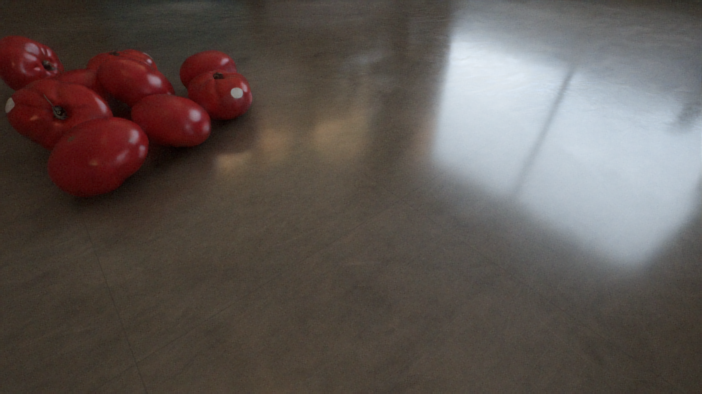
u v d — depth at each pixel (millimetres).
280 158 473
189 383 244
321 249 347
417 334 279
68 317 280
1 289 299
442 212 397
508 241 364
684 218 402
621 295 314
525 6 1420
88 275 313
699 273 338
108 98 525
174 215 378
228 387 243
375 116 581
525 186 441
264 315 288
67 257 328
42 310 285
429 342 274
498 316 294
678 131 576
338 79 707
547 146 523
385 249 350
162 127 421
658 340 281
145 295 299
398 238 363
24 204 384
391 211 396
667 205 420
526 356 267
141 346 264
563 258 347
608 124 589
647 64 857
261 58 795
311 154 483
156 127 420
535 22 1192
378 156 485
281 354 263
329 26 1045
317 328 280
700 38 1074
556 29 1121
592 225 387
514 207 408
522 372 257
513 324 288
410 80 716
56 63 586
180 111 433
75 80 488
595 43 1000
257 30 985
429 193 424
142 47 833
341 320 287
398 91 668
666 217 402
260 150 487
